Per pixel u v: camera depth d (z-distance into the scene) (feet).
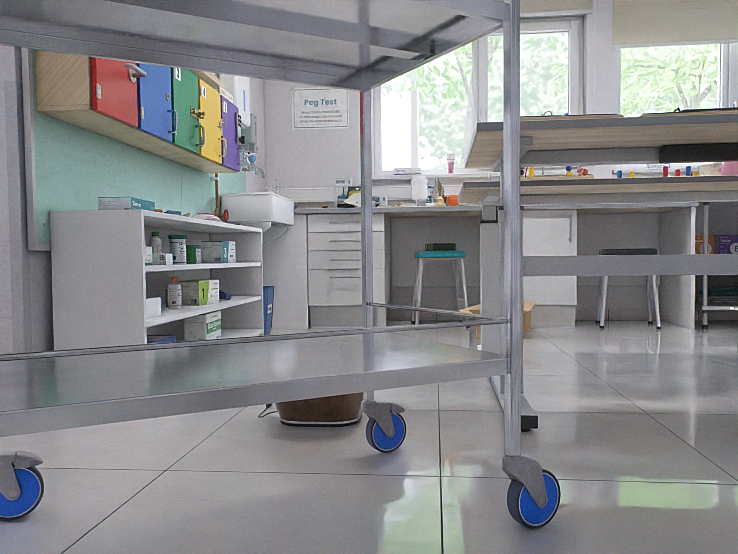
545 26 15.327
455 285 15.492
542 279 13.540
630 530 3.641
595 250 15.133
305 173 15.831
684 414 6.249
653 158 6.305
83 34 3.925
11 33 3.857
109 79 6.874
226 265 9.540
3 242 6.566
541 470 3.639
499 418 6.156
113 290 6.811
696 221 14.951
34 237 6.581
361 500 4.122
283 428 5.881
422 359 3.530
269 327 13.144
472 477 4.527
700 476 4.513
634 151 6.321
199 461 4.955
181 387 2.837
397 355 3.683
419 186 14.600
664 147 6.167
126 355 3.807
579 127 5.347
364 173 4.956
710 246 14.430
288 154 15.856
